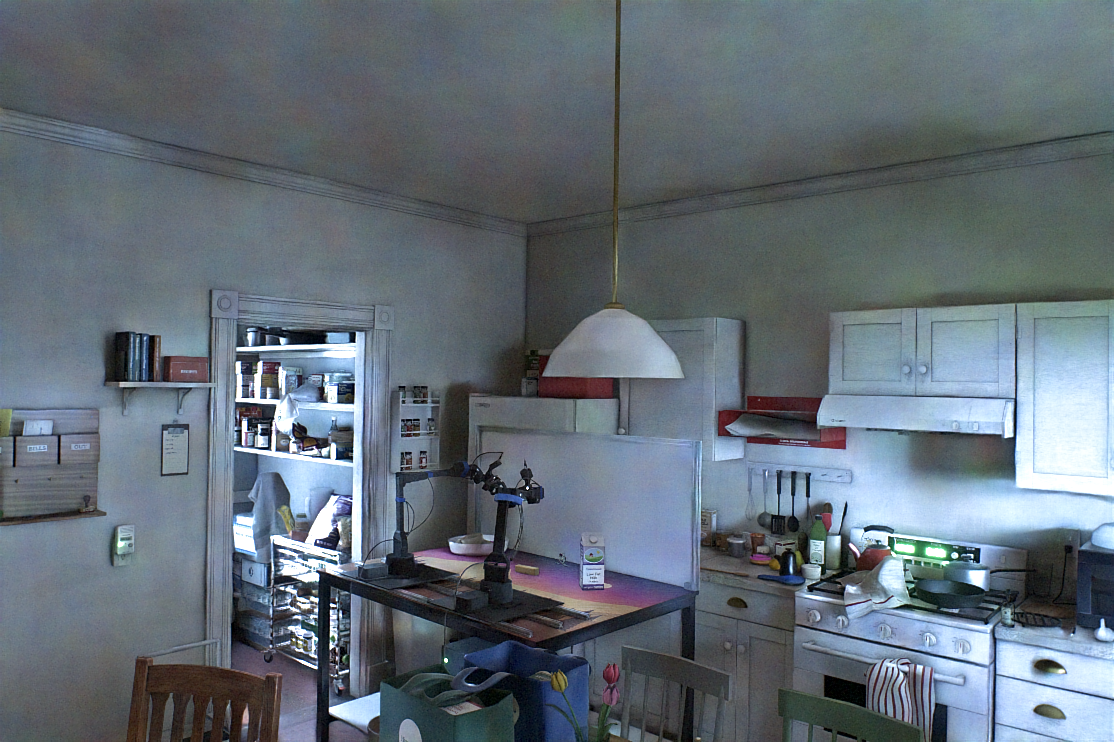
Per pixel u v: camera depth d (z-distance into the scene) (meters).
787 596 3.472
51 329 3.300
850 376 3.623
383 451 4.532
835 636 3.278
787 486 4.145
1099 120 3.069
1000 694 2.931
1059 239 3.357
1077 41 2.373
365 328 4.460
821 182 4.020
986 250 3.545
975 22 2.269
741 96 2.906
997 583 3.405
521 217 5.134
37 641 3.256
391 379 4.593
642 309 4.778
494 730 1.968
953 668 2.976
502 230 5.239
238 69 2.714
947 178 3.660
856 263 3.933
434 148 3.627
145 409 3.583
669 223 4.665
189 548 3.729
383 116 3.191
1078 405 3.033
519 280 5.371
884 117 3.100
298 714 4.250
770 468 4.193
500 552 3.157
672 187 4.283
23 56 2.606
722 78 2.738
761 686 3.575
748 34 2.386
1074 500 3.299
